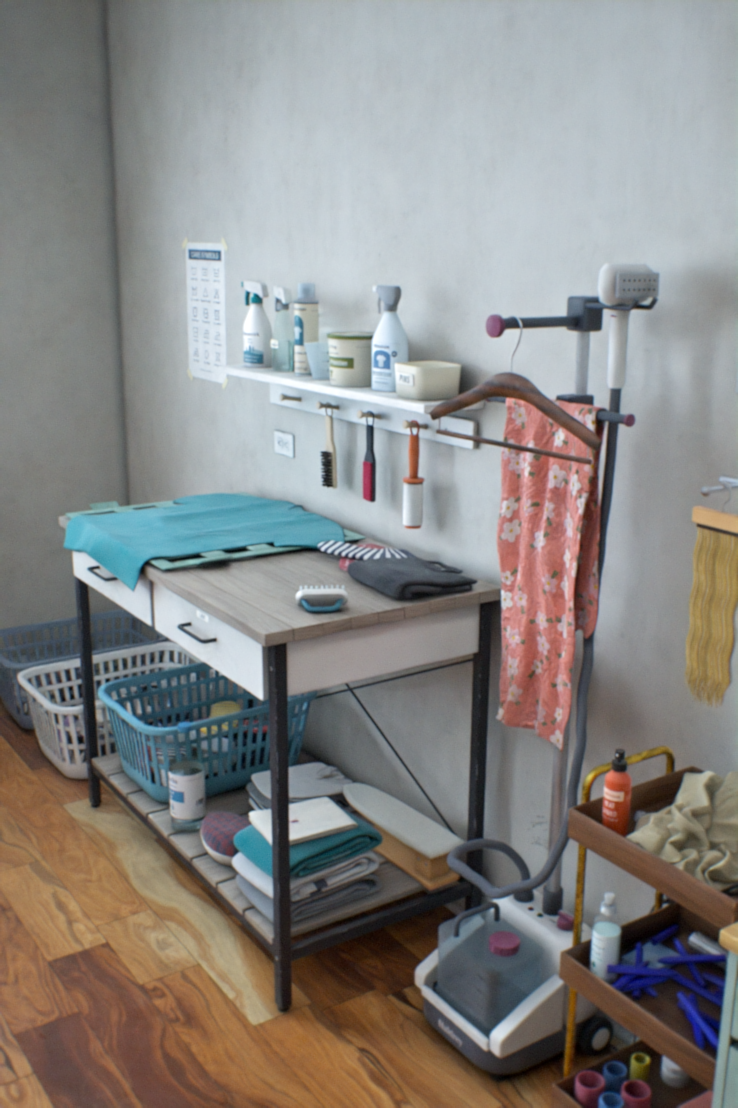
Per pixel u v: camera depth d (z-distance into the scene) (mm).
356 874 2675
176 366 3963
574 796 2236
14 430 4202
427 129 2638
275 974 2549
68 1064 2389
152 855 3222
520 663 2326
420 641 2547
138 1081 2342
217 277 3613
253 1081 2346
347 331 3037
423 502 2860
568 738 2385
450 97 2554
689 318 2086
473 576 2733
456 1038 2393
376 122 2798
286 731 2390
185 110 3637
